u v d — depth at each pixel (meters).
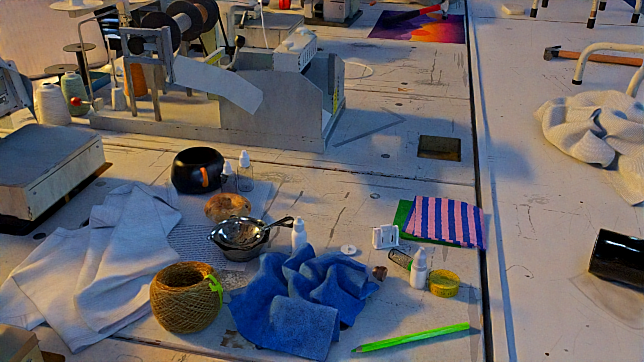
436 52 2.002
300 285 0.785
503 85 1.725
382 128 1.386
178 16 1.183
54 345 0.734
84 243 0.921
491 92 1.667
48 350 0.726
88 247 0.890
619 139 1.209
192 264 0.791
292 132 1.245
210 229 0.979
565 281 0.882
